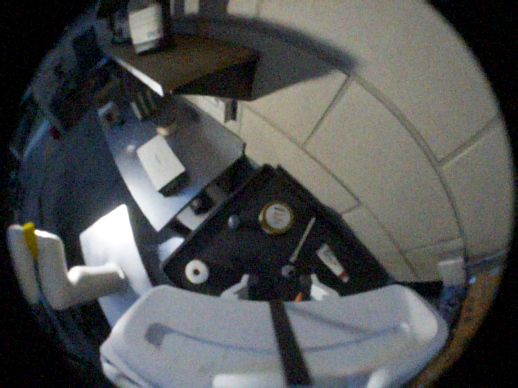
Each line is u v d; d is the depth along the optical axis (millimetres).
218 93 265
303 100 278
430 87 86
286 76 257
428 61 59
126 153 511
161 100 649
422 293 996
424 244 245
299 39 176
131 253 371
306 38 167
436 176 156
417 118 137
